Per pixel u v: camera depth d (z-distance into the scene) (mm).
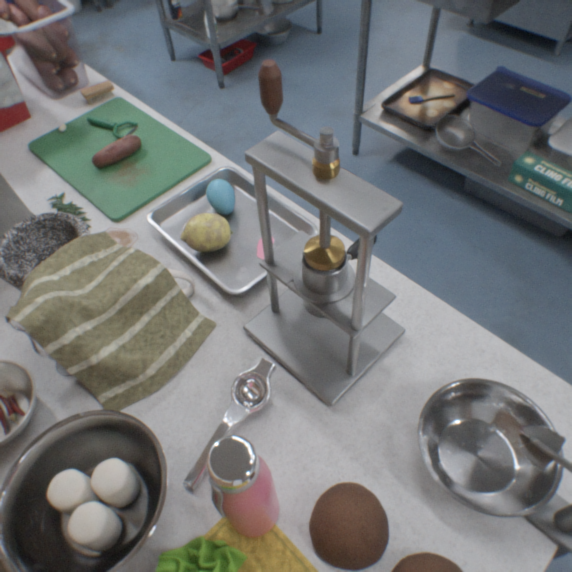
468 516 647
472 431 714
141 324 798
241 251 952
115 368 747
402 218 2016
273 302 816
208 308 875
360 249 528
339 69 2745
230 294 891
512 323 1683
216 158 1134
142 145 1158
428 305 855
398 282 889
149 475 689
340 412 744
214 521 658
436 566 573
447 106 2084
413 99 2110
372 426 728
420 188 2120
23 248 874
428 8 3141
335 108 2517
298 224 968
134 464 706
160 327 810
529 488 646
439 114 2052
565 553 641
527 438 571
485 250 1889
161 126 1201
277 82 520
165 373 781
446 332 820
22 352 837
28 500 647
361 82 1983
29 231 874
